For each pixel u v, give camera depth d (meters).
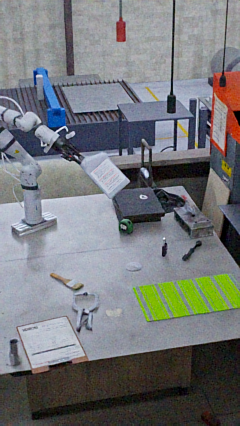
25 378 3.668
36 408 3.628
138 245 3.423
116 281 3.122
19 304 2.959
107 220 3.671
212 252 3.356
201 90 20.116
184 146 15.995
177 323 2.828
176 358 3.692
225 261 3.278
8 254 3.348
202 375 4.001
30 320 2.852
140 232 3.546
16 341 2.588
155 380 3.731
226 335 2.753
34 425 3.645
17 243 3.447
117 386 3.688
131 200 3.752
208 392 3.870
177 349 3.664
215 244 3.429
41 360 2.611
